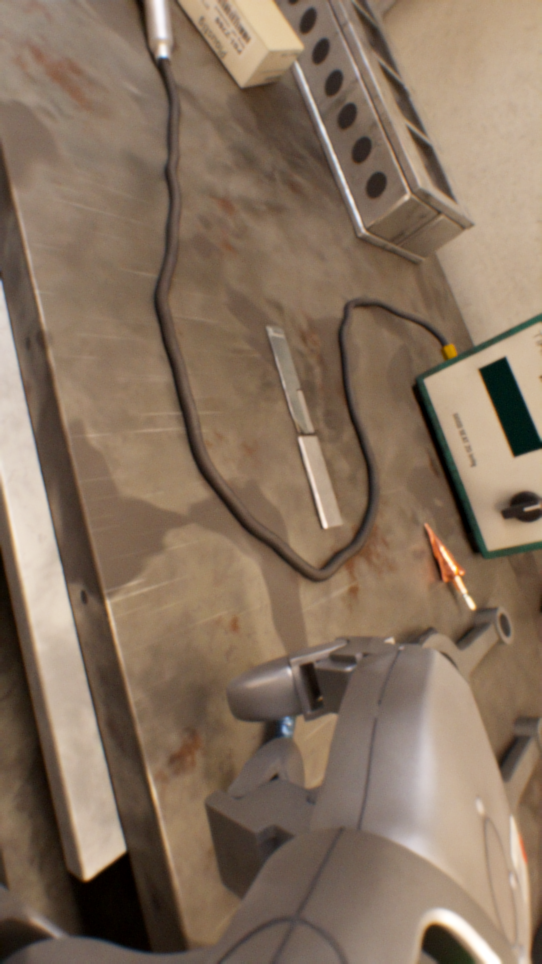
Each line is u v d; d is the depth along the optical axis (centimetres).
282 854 9.7
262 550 31.6
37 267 27.4
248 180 46.8
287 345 41.2
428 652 15.6
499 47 71.4
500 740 43.0
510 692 47.1
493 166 73.6
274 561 32.0
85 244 30.4
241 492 32.1
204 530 29.1
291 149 56.0
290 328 42.8
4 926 10.0
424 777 11.0
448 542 48.9
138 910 70.9
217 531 29.7
